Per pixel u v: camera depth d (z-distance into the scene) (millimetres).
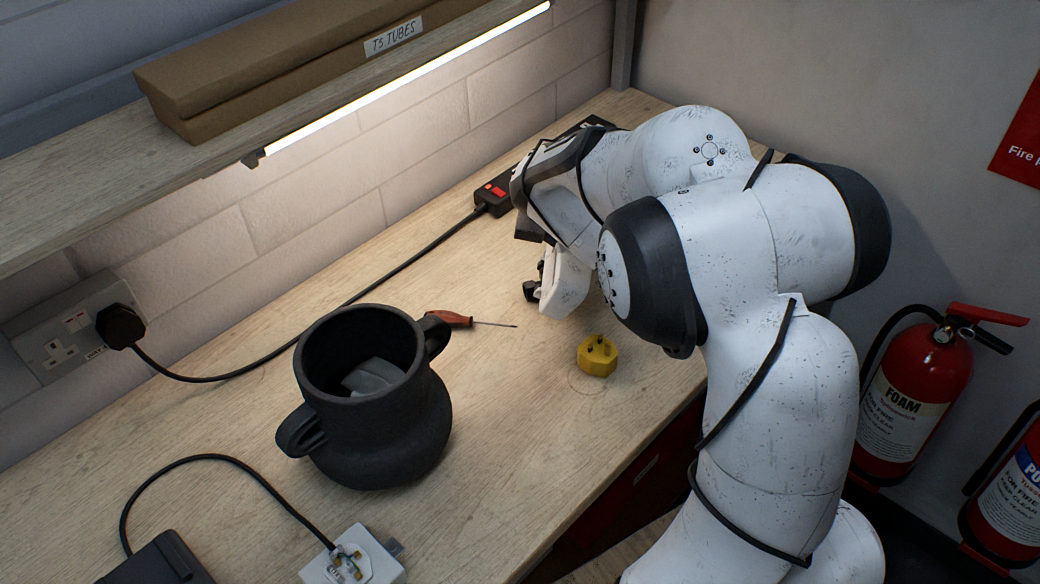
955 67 1200
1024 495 1346
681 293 523
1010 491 1372
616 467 1002
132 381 1110
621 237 538
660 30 1559
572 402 1075
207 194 1045
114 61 870
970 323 1321
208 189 1043
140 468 1023
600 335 1092
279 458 1027
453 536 941
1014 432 1357
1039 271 1282
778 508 558
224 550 938
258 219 1131
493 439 1037
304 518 929
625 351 1136
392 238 1327
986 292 1369
